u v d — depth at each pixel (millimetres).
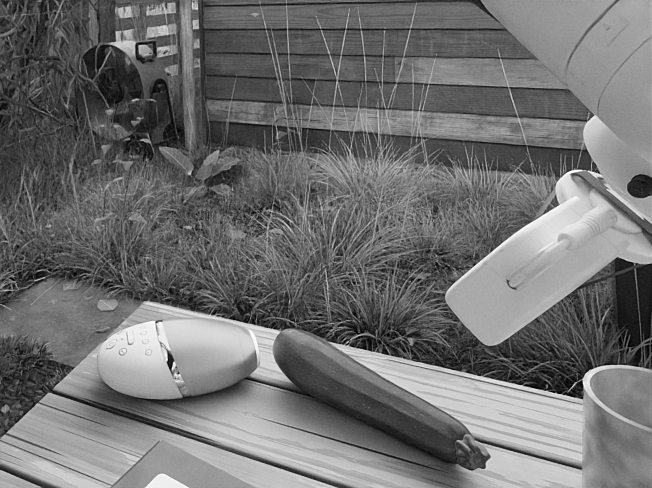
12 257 2506
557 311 1739
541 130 2878
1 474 526
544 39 279
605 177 351
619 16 244
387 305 1959
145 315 768
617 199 379
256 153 3579
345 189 3079
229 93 3633
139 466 504
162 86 3886
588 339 1731
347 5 3241
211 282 2213
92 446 553
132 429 572
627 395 488
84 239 2548
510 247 336
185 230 2796
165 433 565
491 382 616
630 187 318
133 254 2387
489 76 2953
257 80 3542
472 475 503
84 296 2243
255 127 3586
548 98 2848
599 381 485
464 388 608
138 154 3882
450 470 509
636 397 486
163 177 3337
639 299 1618
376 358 662
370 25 3191
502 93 2939
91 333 2002
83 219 2538
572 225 320
